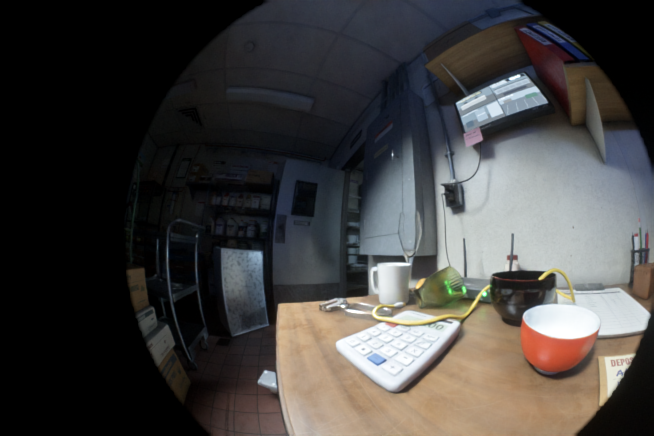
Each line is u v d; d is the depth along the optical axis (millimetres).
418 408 72
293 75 851
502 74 352
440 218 699
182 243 948
